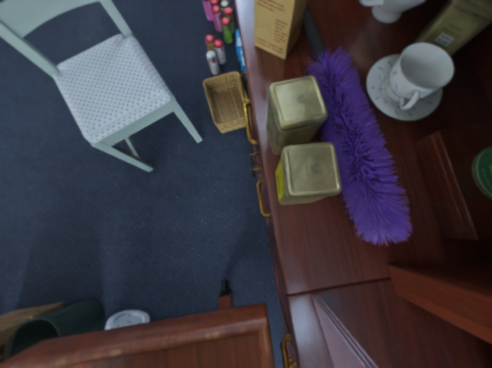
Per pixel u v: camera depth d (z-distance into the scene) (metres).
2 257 1.135
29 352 0.165
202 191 1.203
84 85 0.795
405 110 0.339
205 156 1.246
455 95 0.362
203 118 1.297
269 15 0.314
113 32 1.431
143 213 1.179
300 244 0.313
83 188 1.210
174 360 0.172
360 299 0.297
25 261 1.130
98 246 1.144
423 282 0.239
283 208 0.324
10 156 1.252
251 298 1.087
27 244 1.148
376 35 0.388
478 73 0.367
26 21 0.700
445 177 0.295
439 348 0.284
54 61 1.386
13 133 1.282
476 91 0.363
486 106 0.357
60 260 1.130
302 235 0.315
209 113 1.303
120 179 1.220
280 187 0.286
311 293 0.299
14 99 1.330
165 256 1.132
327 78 0.313
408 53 0.317
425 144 0.319
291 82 0.250
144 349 0.153
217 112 1.297
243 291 1.094
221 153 1.250
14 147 1.264
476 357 0.282
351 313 0.293
